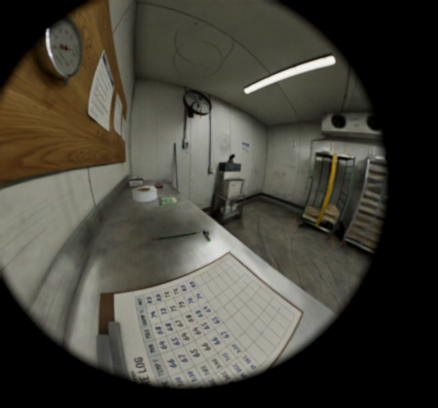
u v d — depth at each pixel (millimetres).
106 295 90
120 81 413
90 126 231
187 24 252
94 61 120
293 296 59
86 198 239
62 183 138
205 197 1811
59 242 97
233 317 69
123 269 159
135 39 345
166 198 602
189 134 1433
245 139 1929
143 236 280
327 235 616
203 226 342
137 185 842
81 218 196
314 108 692
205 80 1036
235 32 259
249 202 2508
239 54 491
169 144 1358
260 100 1218
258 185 2542
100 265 150
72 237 130
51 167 98
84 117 186
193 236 292
